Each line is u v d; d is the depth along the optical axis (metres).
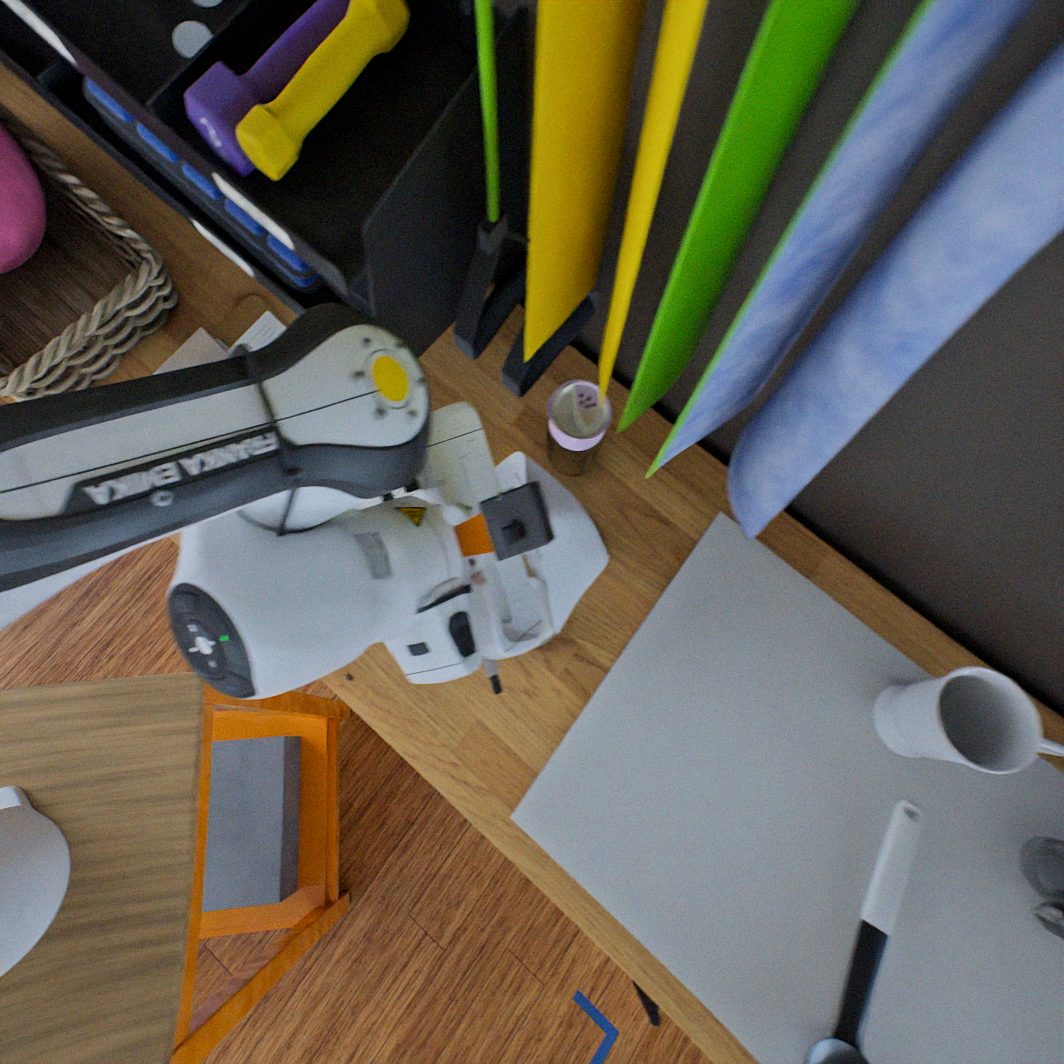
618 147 0.503
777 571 0.787
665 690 0.755
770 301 0.403
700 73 0.483
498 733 0.745
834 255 0.387
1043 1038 0.688
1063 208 0.270
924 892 0.710
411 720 0.748
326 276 0.570
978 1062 0.682
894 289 0.340
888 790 0.732
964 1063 0.681
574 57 0.384
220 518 0.408
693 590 0.782
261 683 0.396
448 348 0.855
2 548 0.263
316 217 0.577
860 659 0.764
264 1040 1.438
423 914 1.489
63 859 0.789
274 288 0.718
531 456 0.821
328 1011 1.448
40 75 0.752
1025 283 0.446
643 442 0.825
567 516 0.699
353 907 1.492
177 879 0.789
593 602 0.779
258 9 0.600
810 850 0.718
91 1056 0.755
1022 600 0.674
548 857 0.716
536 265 0.514
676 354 0.534
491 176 0.586
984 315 0.477
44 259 0.875
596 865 0.713
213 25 0.620
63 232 0.884
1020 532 0.607
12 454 0.270
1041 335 0.464
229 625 0.379
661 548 0.794
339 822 1.532
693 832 0.721
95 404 0.289
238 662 0.386
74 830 0.802
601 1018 1.444
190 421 0.311
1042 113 0.262
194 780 0.814
